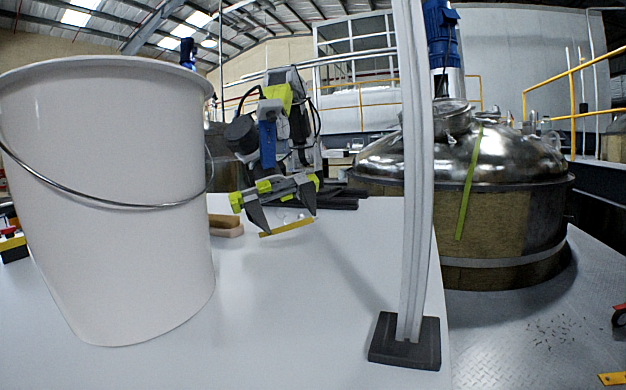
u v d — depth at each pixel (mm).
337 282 303
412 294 171
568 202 1404
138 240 177
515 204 1174
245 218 633
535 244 1262
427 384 140
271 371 166
